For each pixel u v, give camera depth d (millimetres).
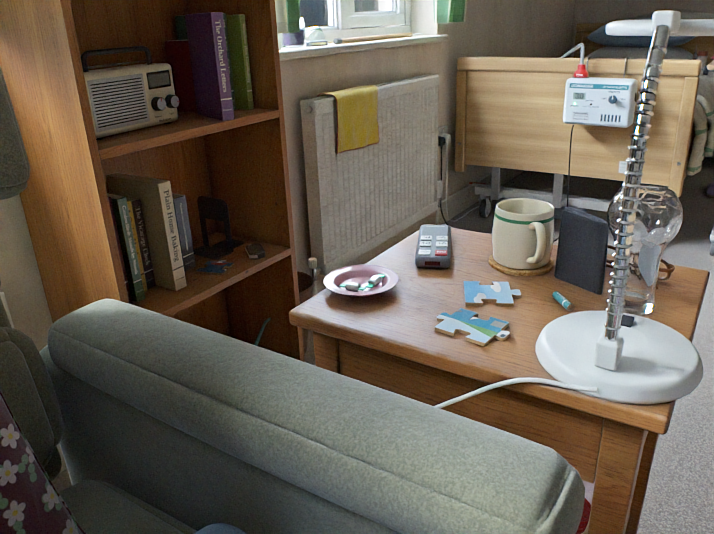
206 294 1336
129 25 1350
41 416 739
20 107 1113
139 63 1391
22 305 1297
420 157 2529
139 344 708
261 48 1389
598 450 661
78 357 739
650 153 2456
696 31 566
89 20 1268
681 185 2424
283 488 598
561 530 460
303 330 1860
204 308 1715
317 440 554
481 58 2702
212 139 1582
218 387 626
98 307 808
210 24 1226
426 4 2629
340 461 534
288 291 1620
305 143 1947
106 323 760
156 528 681
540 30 3788
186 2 1468
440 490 489
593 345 657
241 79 1421
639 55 3733
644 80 536
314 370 640
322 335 834
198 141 1584
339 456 537
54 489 644
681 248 2618
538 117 2661
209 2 1428
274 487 605
